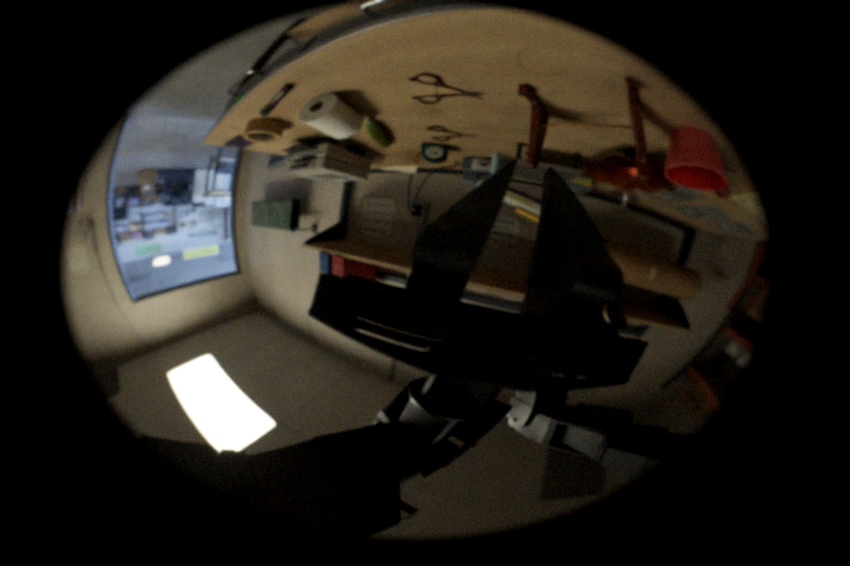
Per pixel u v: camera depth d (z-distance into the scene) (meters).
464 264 0.056
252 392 0.908
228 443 0.362
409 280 0.065
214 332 1.398
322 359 1.533
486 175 0.552
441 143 0.437
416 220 0.875
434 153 0.451
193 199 2.276
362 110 0.259
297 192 1.126
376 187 0.894
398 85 0.168
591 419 0.074
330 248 0.791
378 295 0.072
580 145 0.245
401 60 0.101
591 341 0.051
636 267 0.373
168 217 2.964
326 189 1.018
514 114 0.213
